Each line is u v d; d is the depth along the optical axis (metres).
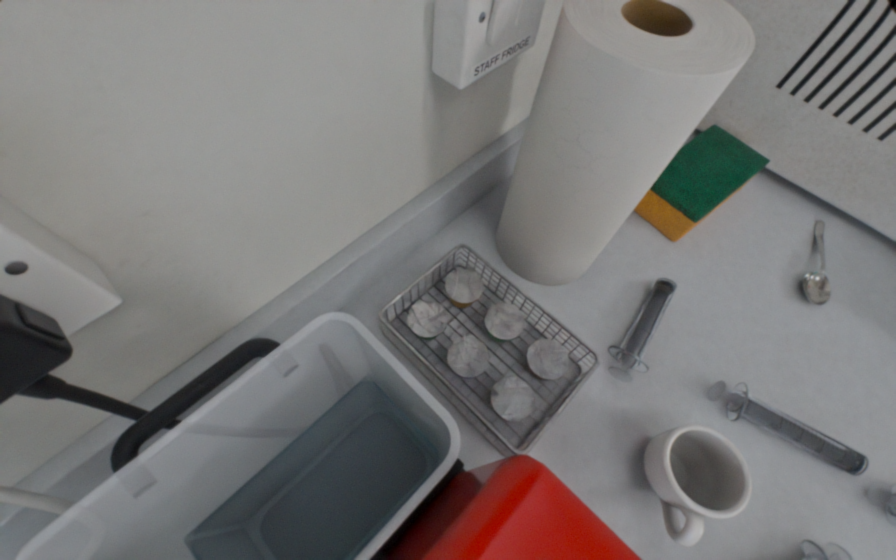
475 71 0.256
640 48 0.201
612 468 0.315
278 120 0.207
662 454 0.271
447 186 0.374
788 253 0.432
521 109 0.408
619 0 0.225
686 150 0.436
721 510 0.256
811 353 0.374
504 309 0.343
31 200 0.150
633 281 0.403
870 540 0.298
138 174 0.173
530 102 0.413
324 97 0.218
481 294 0.349
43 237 0.147
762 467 0.321
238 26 0.163
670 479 0.261
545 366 0.320
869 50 0.354
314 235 0.294
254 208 0.234
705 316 0.388
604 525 0.104
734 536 0.296
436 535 0.113
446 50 0.246
